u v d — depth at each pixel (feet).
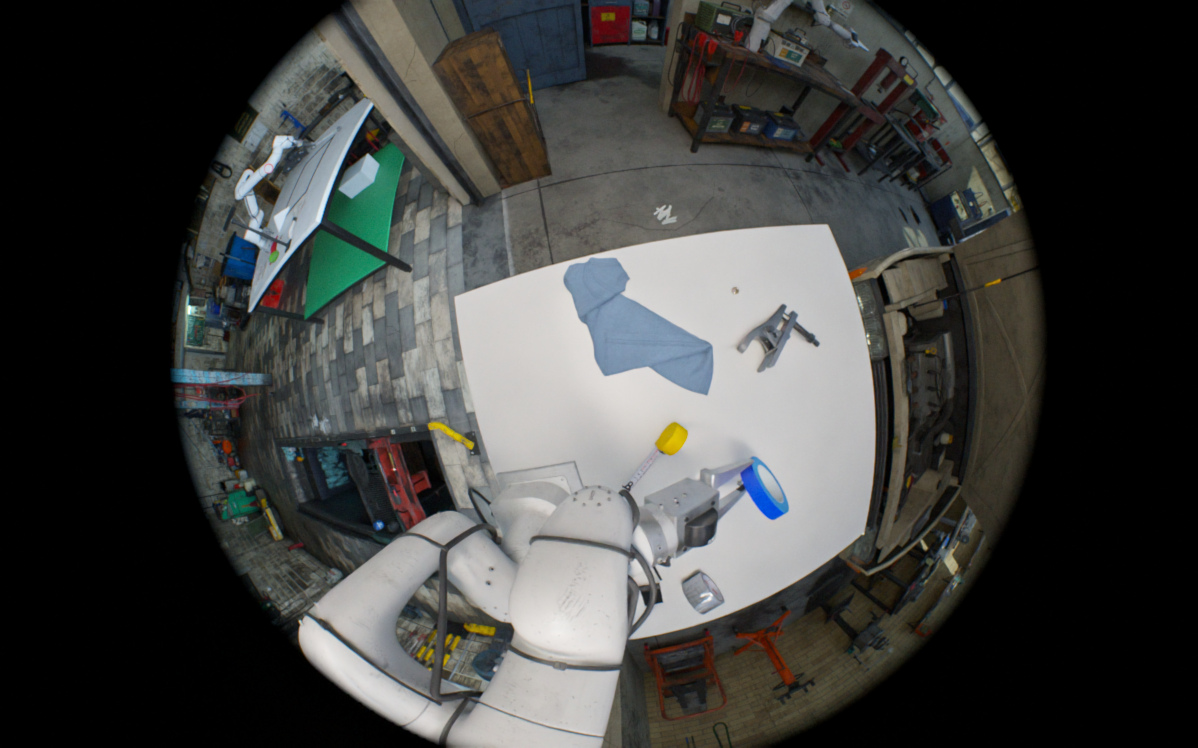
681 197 4.457
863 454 1.482
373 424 4.063
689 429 1.529
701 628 3.564
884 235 4.492
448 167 3.131
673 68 3.274
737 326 1.584
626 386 1.554
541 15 2.289
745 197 4.476
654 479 1.501
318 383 4.131
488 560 0.626
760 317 1.590
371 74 0.853
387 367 4.176
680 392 1.549
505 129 3.022
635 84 4.868
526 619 0.271
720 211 4.434
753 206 4.457
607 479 1.502
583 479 1.502
